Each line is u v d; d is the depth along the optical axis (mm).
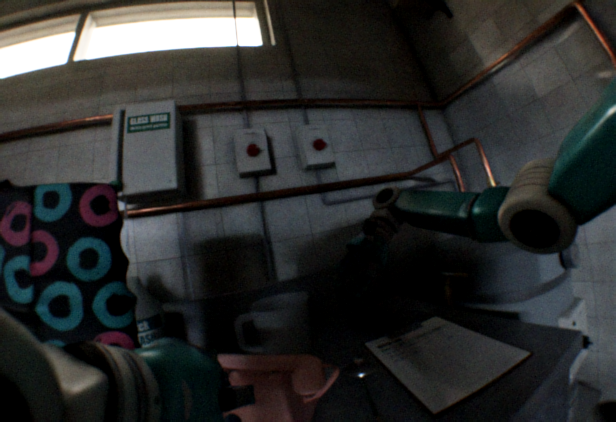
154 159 634
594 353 482
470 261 584
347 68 1092
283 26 1054
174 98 830
